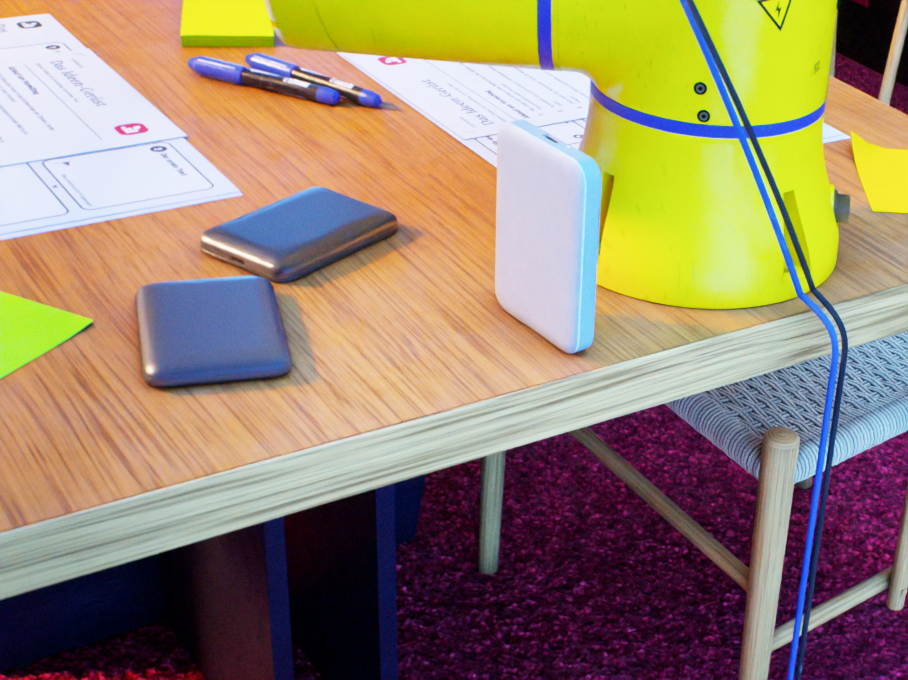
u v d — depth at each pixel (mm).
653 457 2244
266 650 1545
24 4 1425
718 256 1034
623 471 1648
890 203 1224
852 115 1381
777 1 973
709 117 1001
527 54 1002
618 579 1989
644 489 1623
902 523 1594
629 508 2129
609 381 976
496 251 1003
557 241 948
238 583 1566
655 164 1023
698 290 1040
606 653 1868
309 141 1223
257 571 1505
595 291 959
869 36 2854
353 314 998
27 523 787
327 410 900
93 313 969
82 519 800
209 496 840
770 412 1501
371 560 1570
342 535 1619
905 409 1531
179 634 1807
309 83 1290
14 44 1336
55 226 1061
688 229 1030
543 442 2245
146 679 1760
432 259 1072
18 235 1045
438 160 1215
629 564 2024
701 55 982
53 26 1382
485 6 967
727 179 1023
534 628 1900
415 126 1268
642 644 1888
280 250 1030
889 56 1833
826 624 1956
